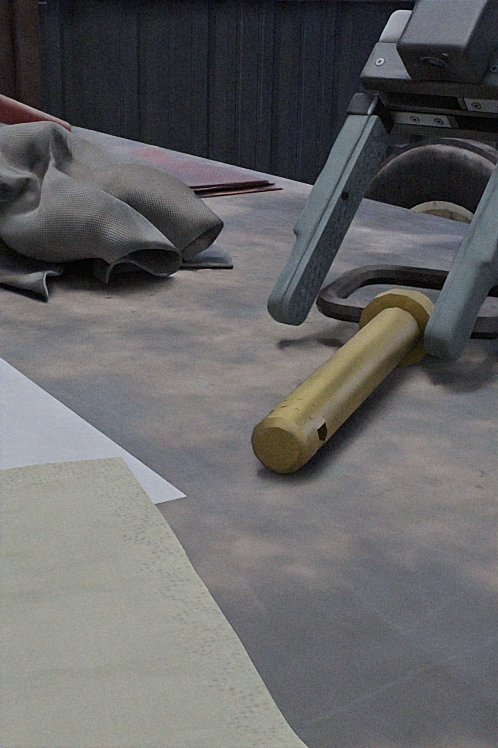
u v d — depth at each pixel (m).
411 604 0.276
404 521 0.319
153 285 0.561
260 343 0.474
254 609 0.273
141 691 0.237
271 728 0.225
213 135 4.531
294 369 0.443
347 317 0.463
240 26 4.432
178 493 0.333
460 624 0.268
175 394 0.414
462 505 0.330
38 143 0.589
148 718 0.228
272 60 4.551
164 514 0.321
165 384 0.424
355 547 0.304
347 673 0.248
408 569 0.293
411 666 0.251
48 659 0.246
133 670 0.244
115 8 4.122
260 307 0.527
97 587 0.277
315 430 0.347
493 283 0.440
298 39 4.591
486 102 0.464
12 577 0.280
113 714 0.229
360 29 4.751
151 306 0.525
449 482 0.345
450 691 0.243
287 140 4.700
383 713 0.235
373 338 0.409
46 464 0.339
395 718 0.233
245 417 0.393
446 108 0.482
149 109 4.334
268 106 4.601
